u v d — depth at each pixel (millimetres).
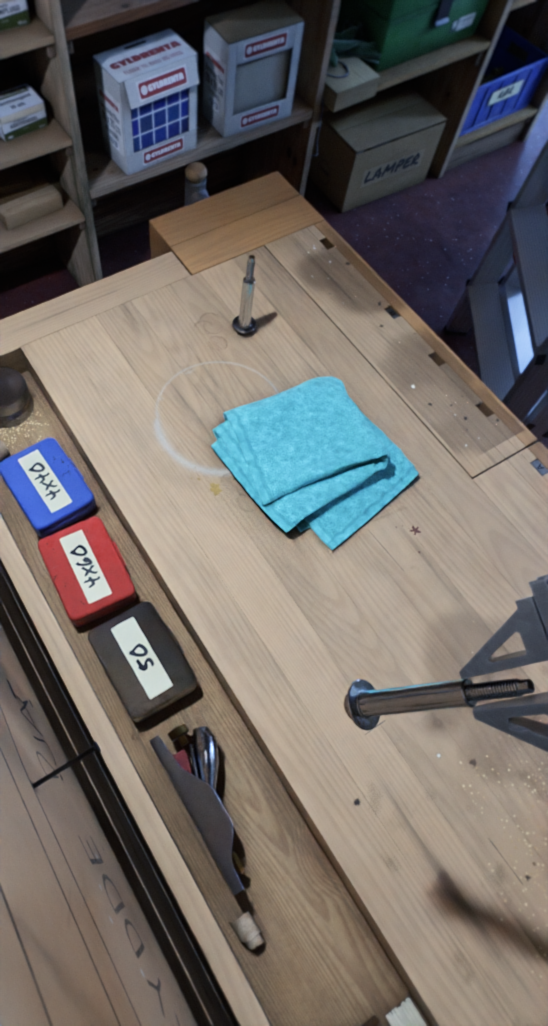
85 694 620
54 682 1087
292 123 1676
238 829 614
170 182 1997
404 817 579
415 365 803
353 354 808
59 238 1882
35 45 1211
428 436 758
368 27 1682
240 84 1534
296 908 587
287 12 1482
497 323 1643
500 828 577
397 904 550
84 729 1171
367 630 654
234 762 640
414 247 2050
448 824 578
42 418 811
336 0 1462
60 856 345
